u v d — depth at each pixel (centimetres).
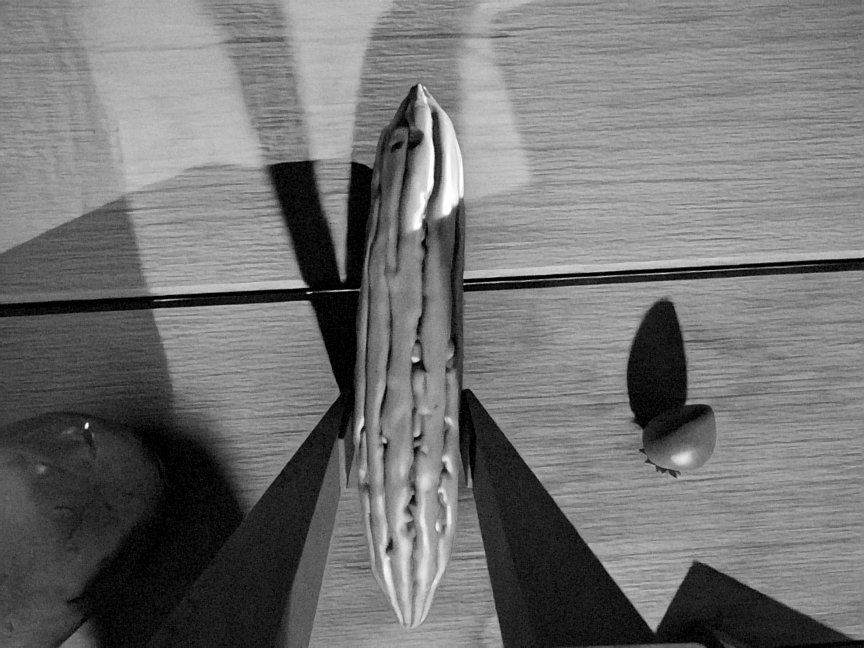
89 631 17.5
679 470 16.2
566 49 17.2
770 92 17.5
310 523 9.6
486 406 17.7
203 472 17.4
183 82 16.8
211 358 17.2
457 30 17.0
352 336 17.4
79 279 17.0
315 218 17.2
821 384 18.1
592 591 8.1
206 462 17.4
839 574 18.5
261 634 7.2
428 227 14.1
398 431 13.7
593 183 17.4
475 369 17.6
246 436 17.4
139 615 17.6
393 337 13.8
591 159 17.4
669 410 16.5
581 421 17.8
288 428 17.4
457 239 14.8
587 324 17.6
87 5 16.5
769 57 17.4
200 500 17.5
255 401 17.4
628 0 17.2
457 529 17.8
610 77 17.3
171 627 7.3
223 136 16.9
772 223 17.7
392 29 16.9
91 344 17.1
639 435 17.9
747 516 18.2
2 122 16.6
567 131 17.3
